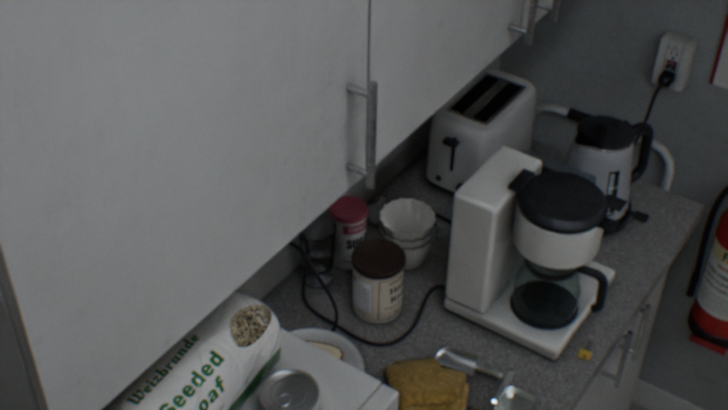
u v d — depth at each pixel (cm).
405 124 149.1
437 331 195.8
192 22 99.6
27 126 86.5
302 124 124.5
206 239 116.2
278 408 142.7
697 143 240.2
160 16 95.4
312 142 128.2
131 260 105.9
